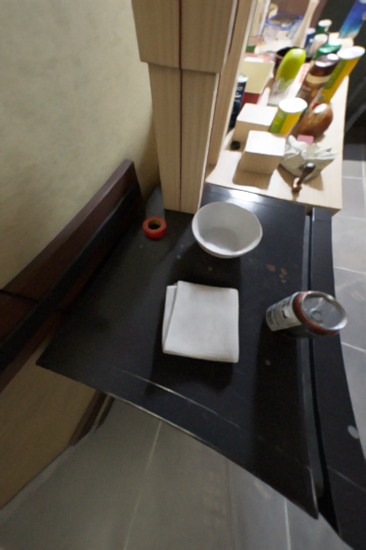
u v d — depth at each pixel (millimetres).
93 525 827
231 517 836
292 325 262
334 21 1946
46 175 272
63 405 529
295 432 272
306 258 436
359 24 913
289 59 793
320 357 322
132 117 415
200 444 918
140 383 293
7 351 276
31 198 263
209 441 264
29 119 241
